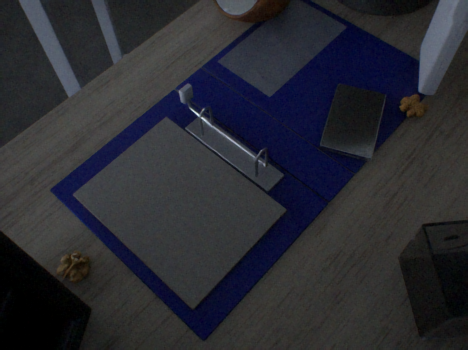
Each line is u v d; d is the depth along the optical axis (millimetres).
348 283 447
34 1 863
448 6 483
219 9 598
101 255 468
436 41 508
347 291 443
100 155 524
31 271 326
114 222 478
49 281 352
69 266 454
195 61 594
